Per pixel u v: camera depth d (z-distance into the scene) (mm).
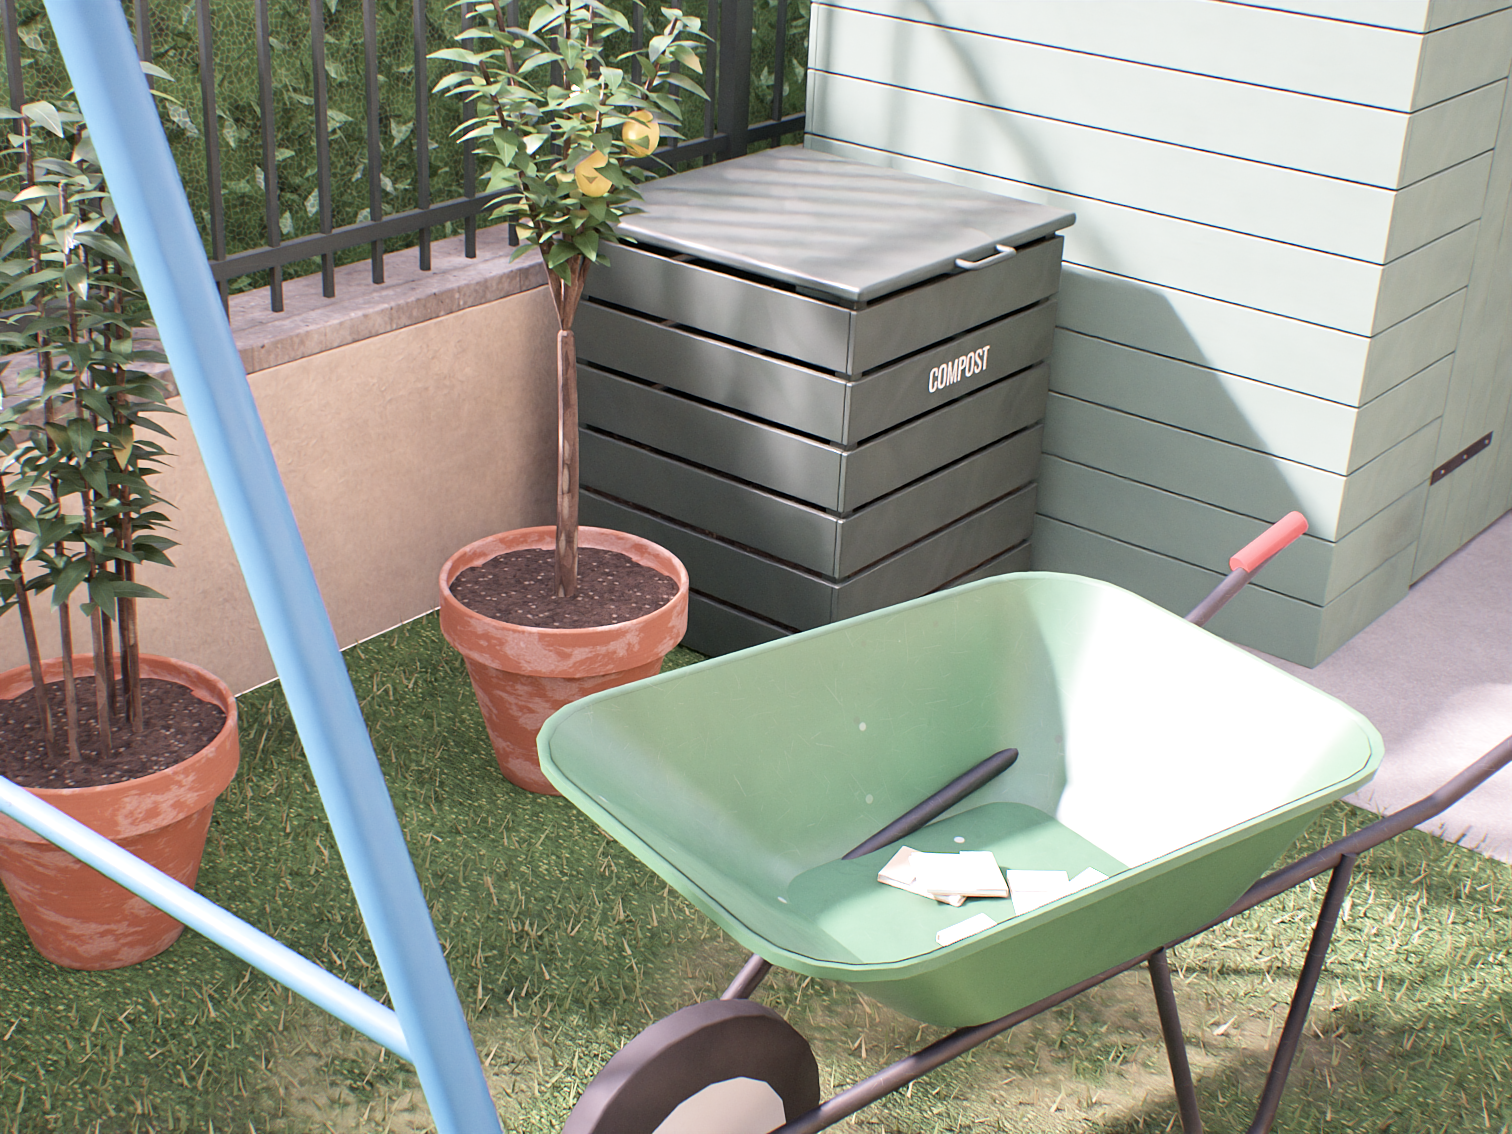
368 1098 2634
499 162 2863
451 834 3187
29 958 2864
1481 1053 2808
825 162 3941
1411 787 3436
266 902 3006
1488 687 3767
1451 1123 2679
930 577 3714
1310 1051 2800
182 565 3366
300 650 1547
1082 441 3957
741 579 3617
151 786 2669
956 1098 2682
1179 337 3759
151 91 2497
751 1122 2321
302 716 1564
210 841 3142
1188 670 2615
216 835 3143
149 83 3158
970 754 2702
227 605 3467
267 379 3388
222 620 3468
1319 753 2458
